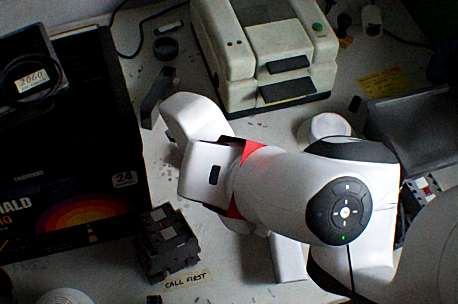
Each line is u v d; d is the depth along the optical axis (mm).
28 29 825
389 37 1209
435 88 1025
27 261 903
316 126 1024
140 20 1210
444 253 407
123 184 812
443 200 442
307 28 1001
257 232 776
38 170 741
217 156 649
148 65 1140
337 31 1171
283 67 963
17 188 748
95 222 871
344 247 638
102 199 826
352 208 564
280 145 1045
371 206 576
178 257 860
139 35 1185
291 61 971
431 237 428
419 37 1215
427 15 1185
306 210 555
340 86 1126
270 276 908
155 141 1041
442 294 411
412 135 979
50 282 885
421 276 440
